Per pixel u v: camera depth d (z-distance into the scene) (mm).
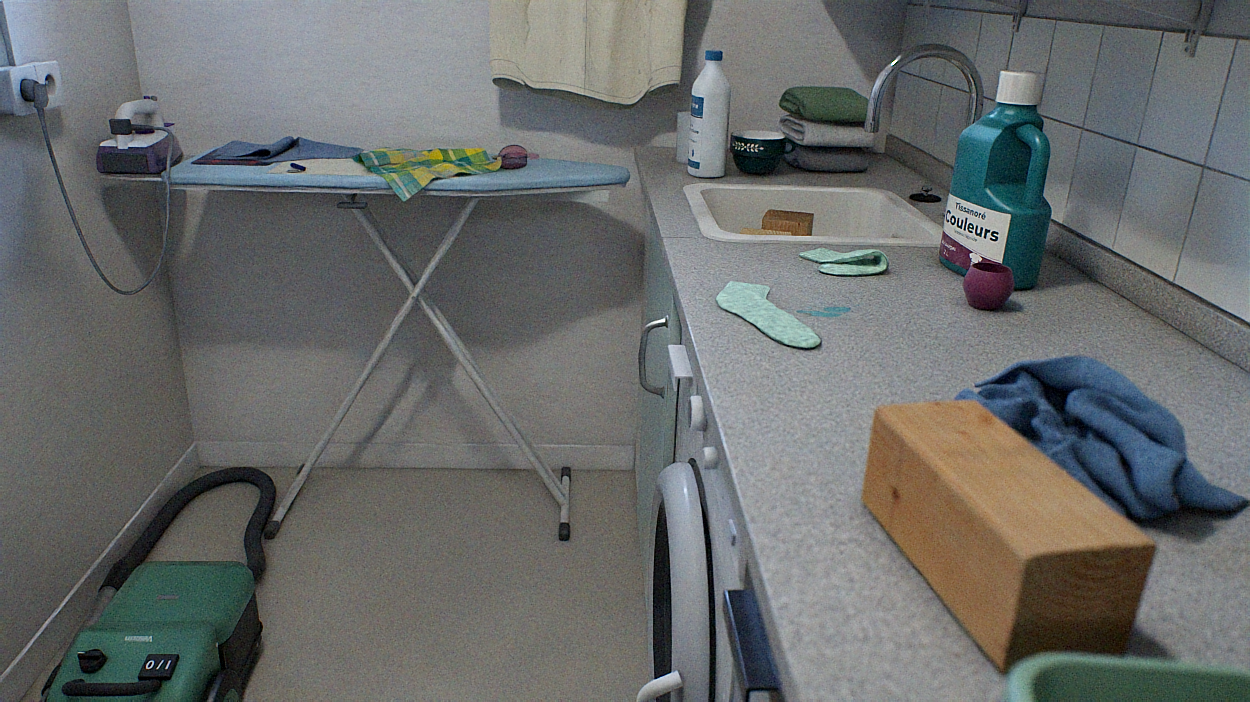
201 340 2447
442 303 2437
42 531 1829
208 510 2370
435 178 1969
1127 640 588
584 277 2427
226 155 2088
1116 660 459
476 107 2256
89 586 1991
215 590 1728
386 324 2452
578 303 2453
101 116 2029
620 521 2389
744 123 2298
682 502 1217
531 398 2549
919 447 669
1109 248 1350
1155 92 1248
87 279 1982
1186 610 647
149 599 1697
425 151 2171
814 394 962
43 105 1691
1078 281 1366
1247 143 1075
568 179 2035
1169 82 1219
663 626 1484
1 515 1697
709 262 1391
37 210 1795
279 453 2568
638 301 2458
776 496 770
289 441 2567
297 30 2175
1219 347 1106
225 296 2406
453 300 2436
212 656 1616
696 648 1112
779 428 887
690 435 1382
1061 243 1471
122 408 2145
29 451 1781
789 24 2216
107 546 2086
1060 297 1292
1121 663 457
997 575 576
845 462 829
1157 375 1042
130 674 1536
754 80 2260
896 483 701
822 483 793
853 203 1885
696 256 1418
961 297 1277
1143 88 1275
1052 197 1514
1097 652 586
